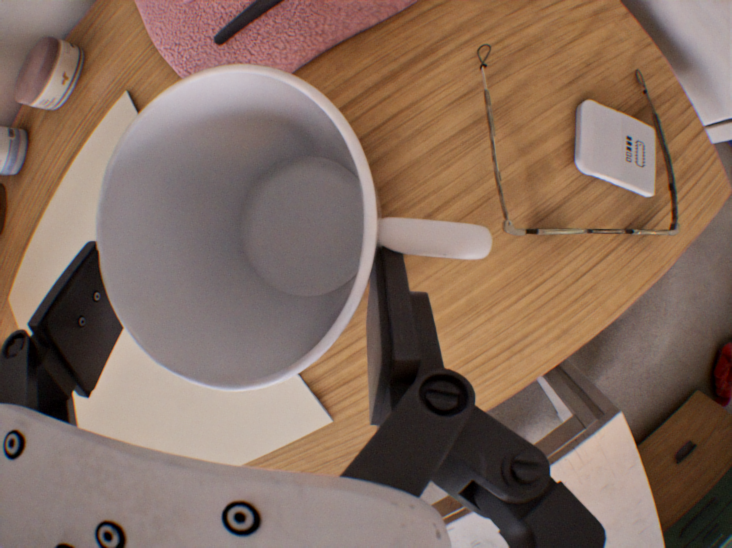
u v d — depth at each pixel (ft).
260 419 0.648
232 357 0.334
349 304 0.252
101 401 0.730
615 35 0.434
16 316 0.773
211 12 0.535
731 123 0.444
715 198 0.444
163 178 0.351
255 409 0.646
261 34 0.532
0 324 0.826
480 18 0.483
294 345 0.337
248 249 0.572
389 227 0.288
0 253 0.768
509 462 0.178
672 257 0.489
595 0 0.424
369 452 0.169
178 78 0.579
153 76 0.586
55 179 0.668
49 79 0.516
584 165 0.478
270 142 0.446
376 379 0.240
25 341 0.189
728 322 2.514
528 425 3.102
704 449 1.848
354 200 0.549
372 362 0.276
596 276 0.525
